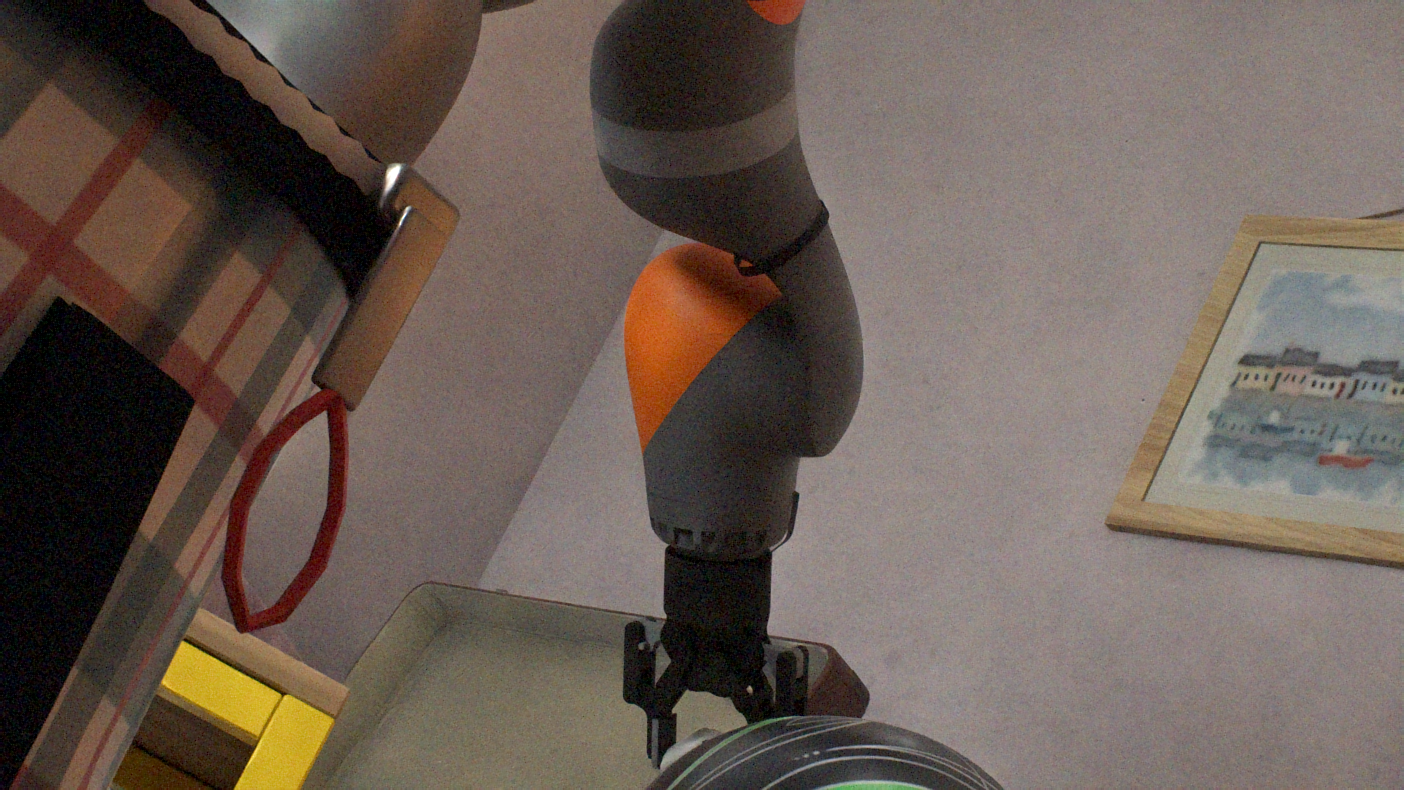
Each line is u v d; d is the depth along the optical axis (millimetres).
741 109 2275
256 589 3600
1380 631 2968
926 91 3779
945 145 3707
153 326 498
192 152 498
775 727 2124
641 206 2318
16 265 479
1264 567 3093
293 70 1792
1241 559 3115
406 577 3729
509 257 3794
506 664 3382
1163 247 3406
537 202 3815
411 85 1825
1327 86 3385
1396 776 2871
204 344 506
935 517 3398
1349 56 3388
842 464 3527
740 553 2434
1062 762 3116
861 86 3857
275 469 3607
